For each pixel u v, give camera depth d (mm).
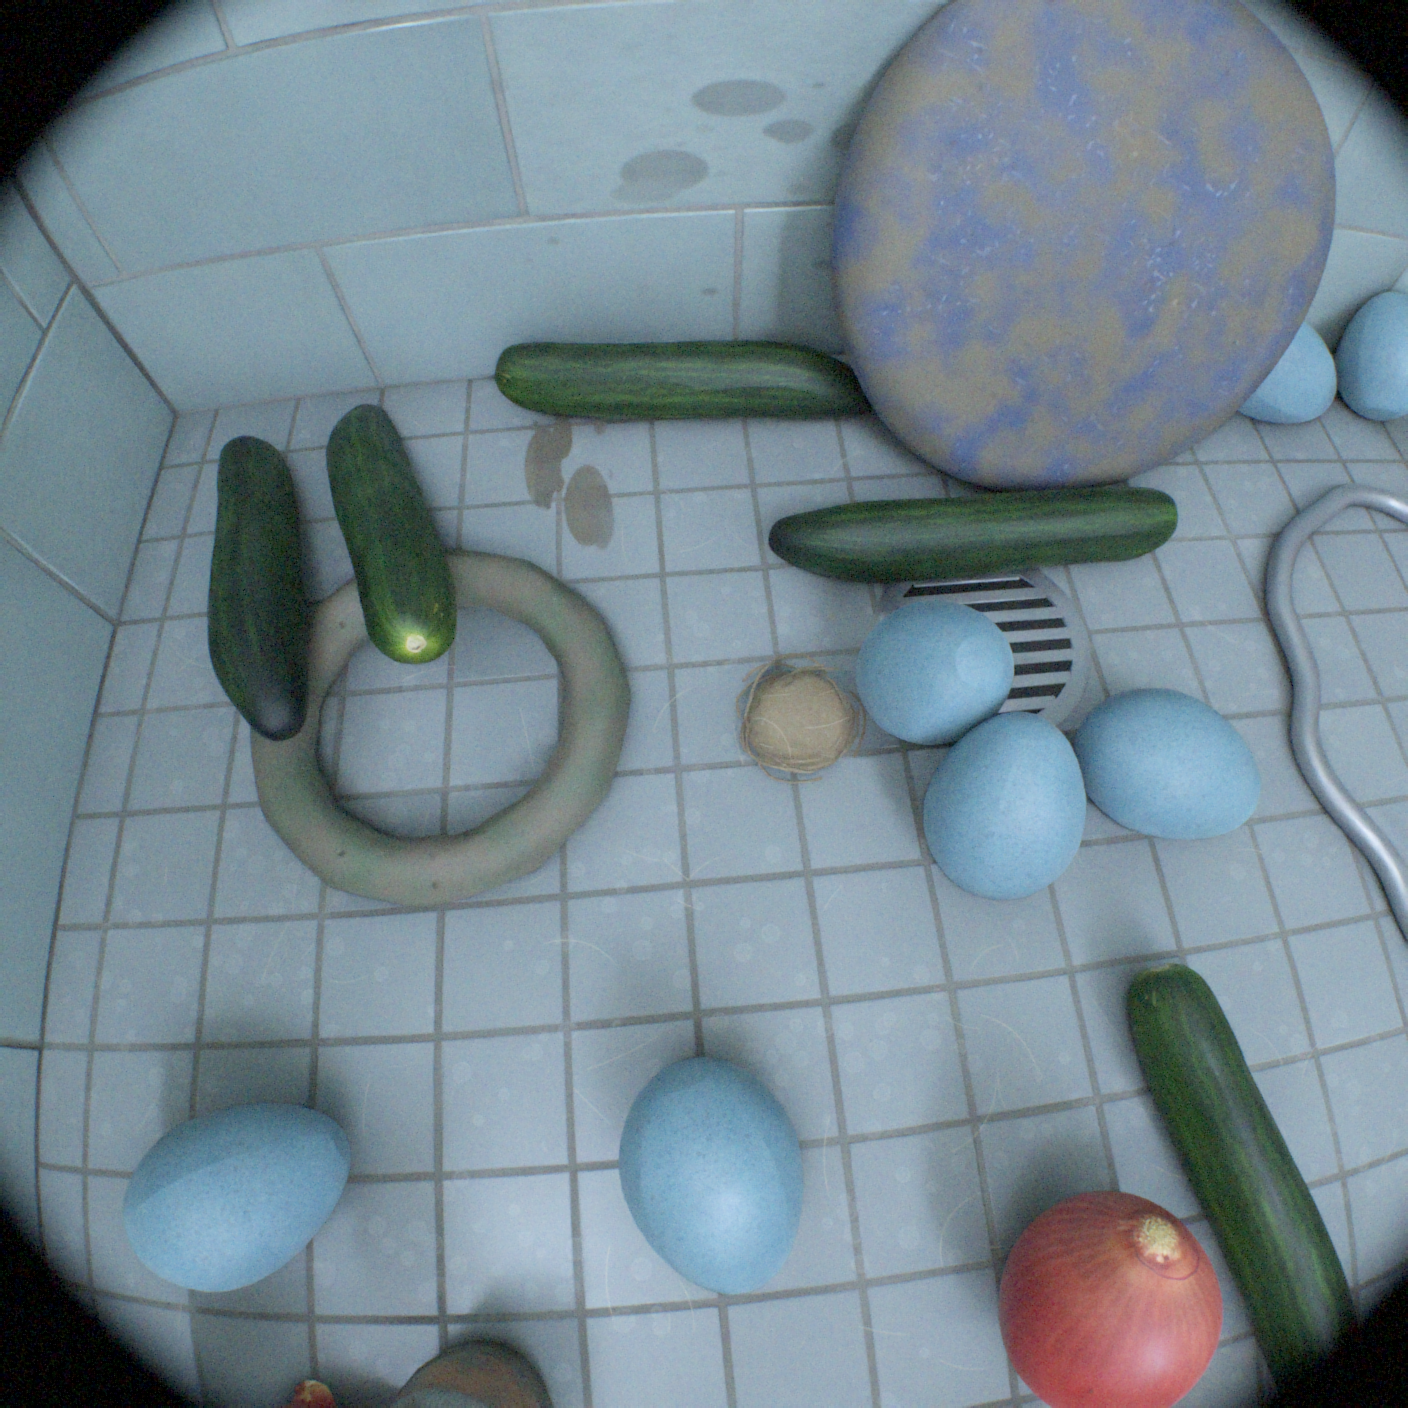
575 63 280
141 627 358
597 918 307
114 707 340
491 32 265
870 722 344
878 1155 274
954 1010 295
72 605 326
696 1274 222
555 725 341
